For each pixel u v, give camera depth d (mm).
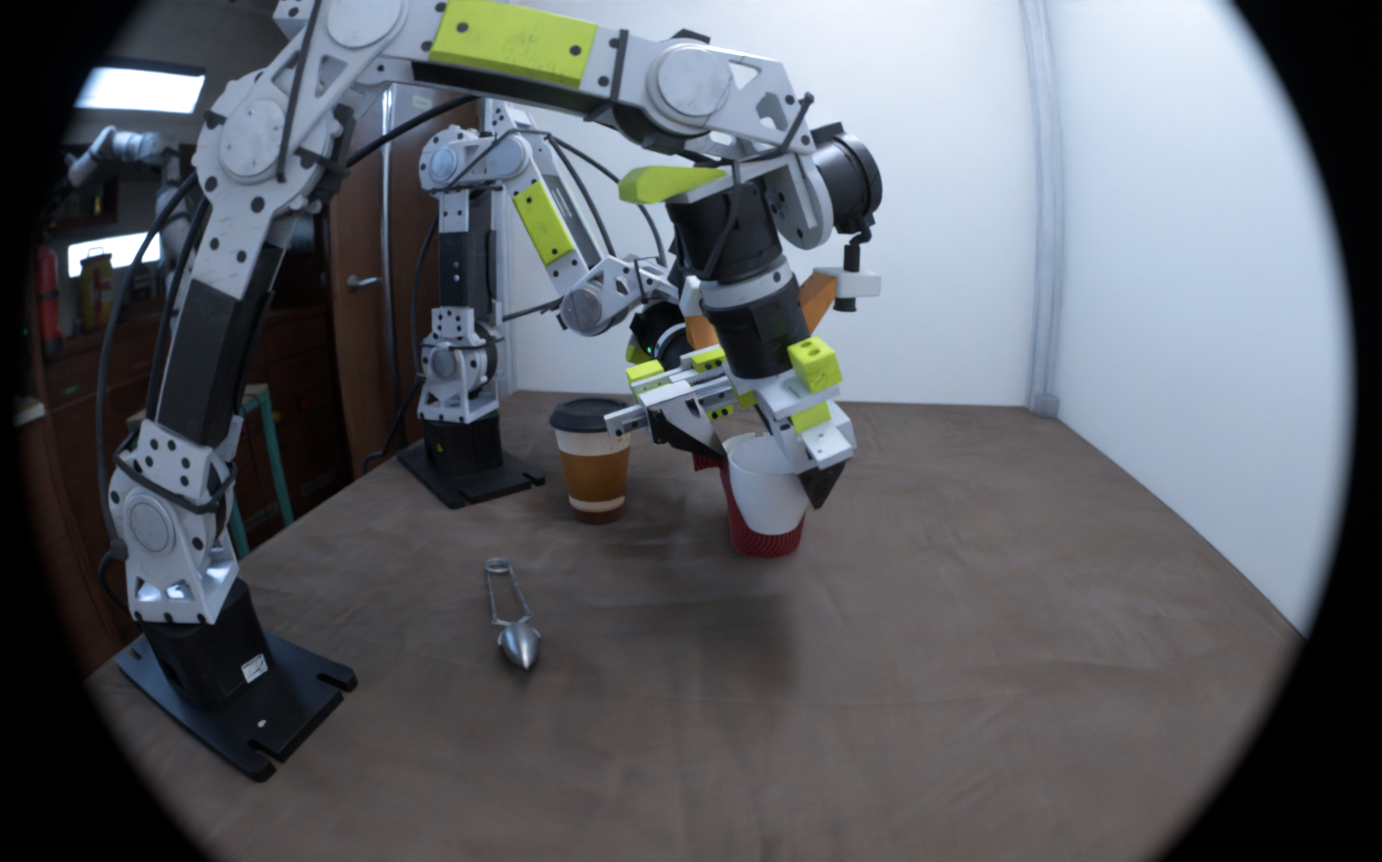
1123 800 212
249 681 300
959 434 882
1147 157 593
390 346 1488
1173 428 576
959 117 922
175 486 249
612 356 1112
